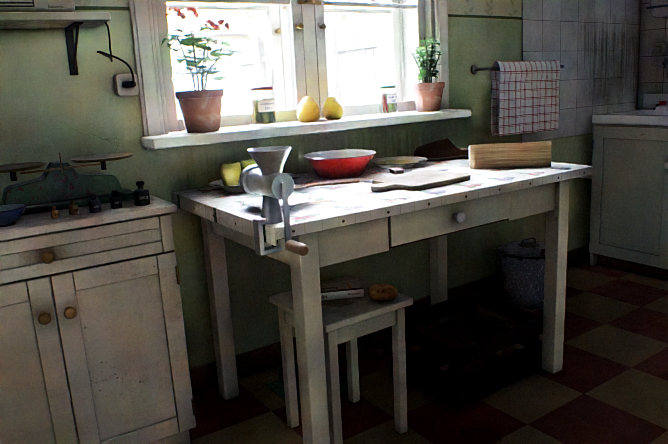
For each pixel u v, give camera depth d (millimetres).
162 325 1728
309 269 1524
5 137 1745
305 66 2306
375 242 1654
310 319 1550
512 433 1848
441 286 2670
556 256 2108
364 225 1624
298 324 1570
